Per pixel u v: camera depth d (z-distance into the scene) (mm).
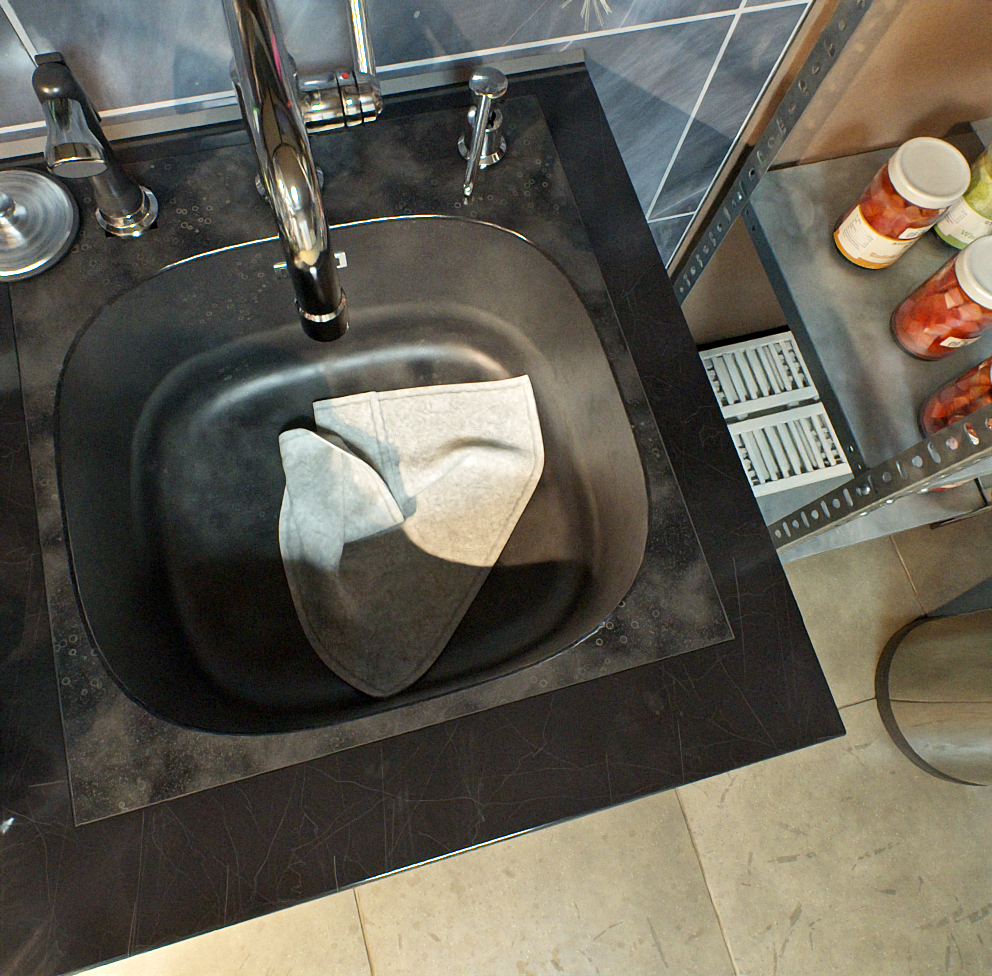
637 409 586
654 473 572
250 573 731
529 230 627
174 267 599
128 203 580
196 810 484
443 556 749
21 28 528
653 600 543
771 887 1308
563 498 758
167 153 625
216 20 561
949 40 817
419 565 745
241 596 723
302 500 734
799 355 1439
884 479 791
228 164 627
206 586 721
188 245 602
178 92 610
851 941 1292
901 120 934
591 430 666
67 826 476
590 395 650
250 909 469
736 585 550
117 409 648
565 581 737
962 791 1376
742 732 520
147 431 706
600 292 614
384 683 697
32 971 453
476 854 1293
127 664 539
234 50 322
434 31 620
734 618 543
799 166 926
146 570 658
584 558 724
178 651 662
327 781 494
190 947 1226
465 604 733
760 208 904
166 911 466
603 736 513
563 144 654
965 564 1504
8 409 553
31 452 545
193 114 631
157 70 587
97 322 586
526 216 631
